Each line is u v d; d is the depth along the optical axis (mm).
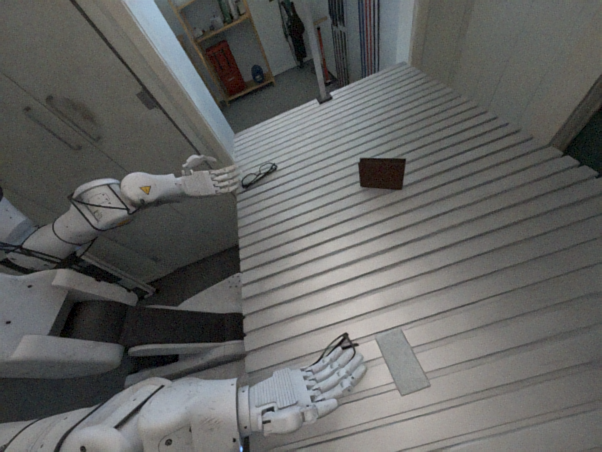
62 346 457
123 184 477
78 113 788
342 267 491
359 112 788
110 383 1324
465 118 619
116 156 934
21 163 864
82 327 527
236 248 1631
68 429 263
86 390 1345
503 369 319
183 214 1274
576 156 760
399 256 455
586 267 362
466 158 543
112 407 291
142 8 884
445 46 925
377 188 572
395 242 475
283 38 3041
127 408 275
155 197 509
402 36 907
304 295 475
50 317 464
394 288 423
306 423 233
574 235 385
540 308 345
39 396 1418
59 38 641
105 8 619
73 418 295
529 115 795
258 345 438
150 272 1624
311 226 566
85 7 609
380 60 1610
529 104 782
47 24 615
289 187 674
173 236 1393
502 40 787
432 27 859
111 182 476
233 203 1305
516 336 334
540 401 292
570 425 274
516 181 472
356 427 339
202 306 995
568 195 425
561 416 287
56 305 481
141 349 609
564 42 634
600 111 662
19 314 419
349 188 600
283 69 3318
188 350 726
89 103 774
